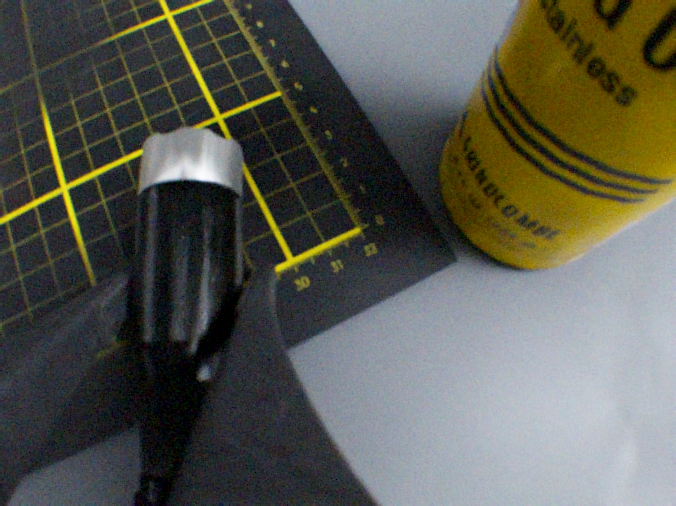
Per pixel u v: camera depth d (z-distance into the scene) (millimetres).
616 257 127
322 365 113
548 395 113
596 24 55
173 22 144
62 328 74
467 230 119
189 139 98
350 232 122
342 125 133
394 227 123
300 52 141
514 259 116
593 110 64
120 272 101
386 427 109
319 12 151
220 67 138
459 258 124
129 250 117
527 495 104
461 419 110
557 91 68
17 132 127
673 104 54
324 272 118
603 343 118
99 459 102
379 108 138
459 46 149
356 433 108
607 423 111
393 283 118
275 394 59
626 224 89
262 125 132
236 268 99
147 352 87
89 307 83
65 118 129
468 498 104
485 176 99
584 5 55
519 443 109
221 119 132
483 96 92
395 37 149
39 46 139
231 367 65
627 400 113
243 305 86
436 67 145
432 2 156
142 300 90
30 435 61
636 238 130
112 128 129
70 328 76
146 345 88
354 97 137
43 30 141
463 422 110
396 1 155
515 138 83
